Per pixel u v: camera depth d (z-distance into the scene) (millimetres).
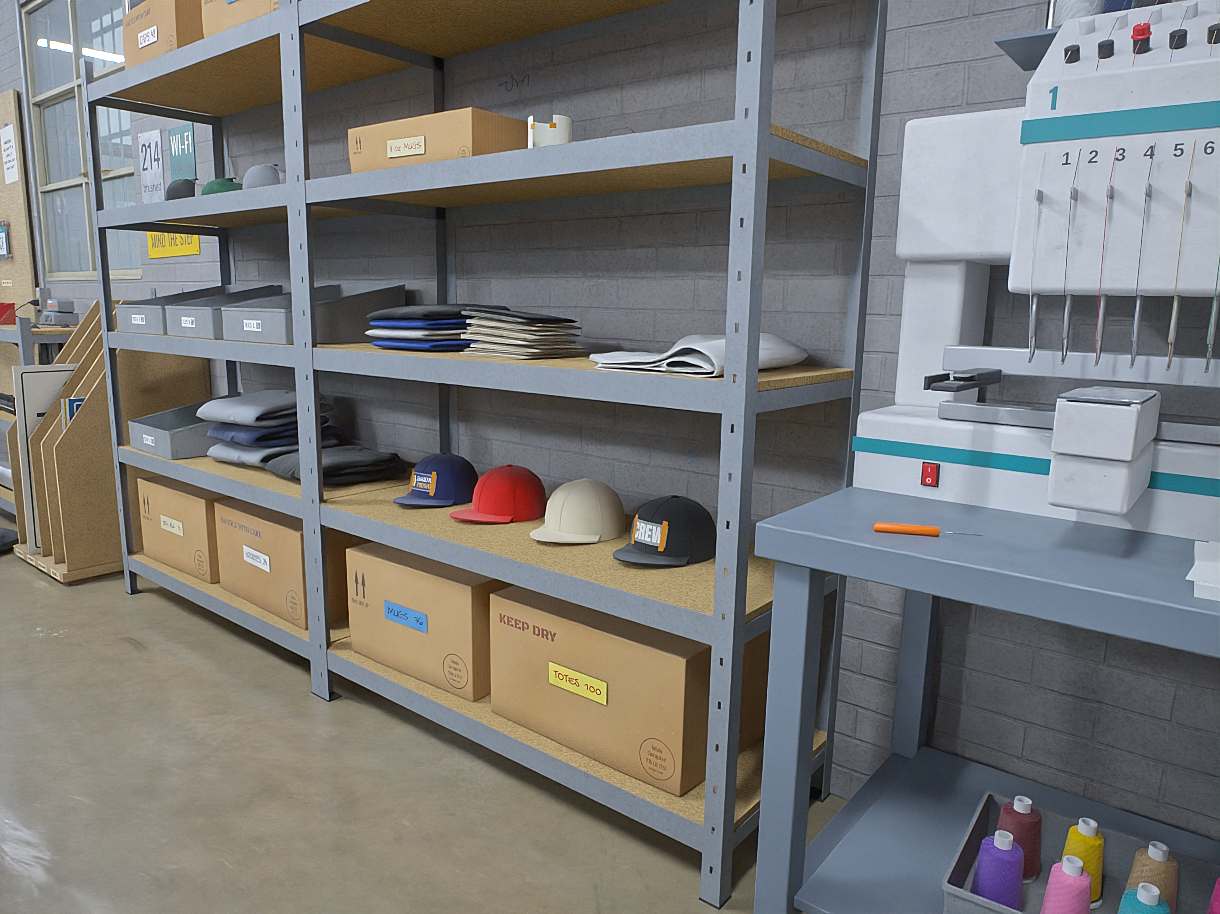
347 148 2499
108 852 1527
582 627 1593
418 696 1885
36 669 2273
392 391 2518
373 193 1745
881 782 1454
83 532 2941
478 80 2125
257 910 1392
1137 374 1032
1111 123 875
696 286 1803
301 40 1879
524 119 2046
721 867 1406
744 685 1628
